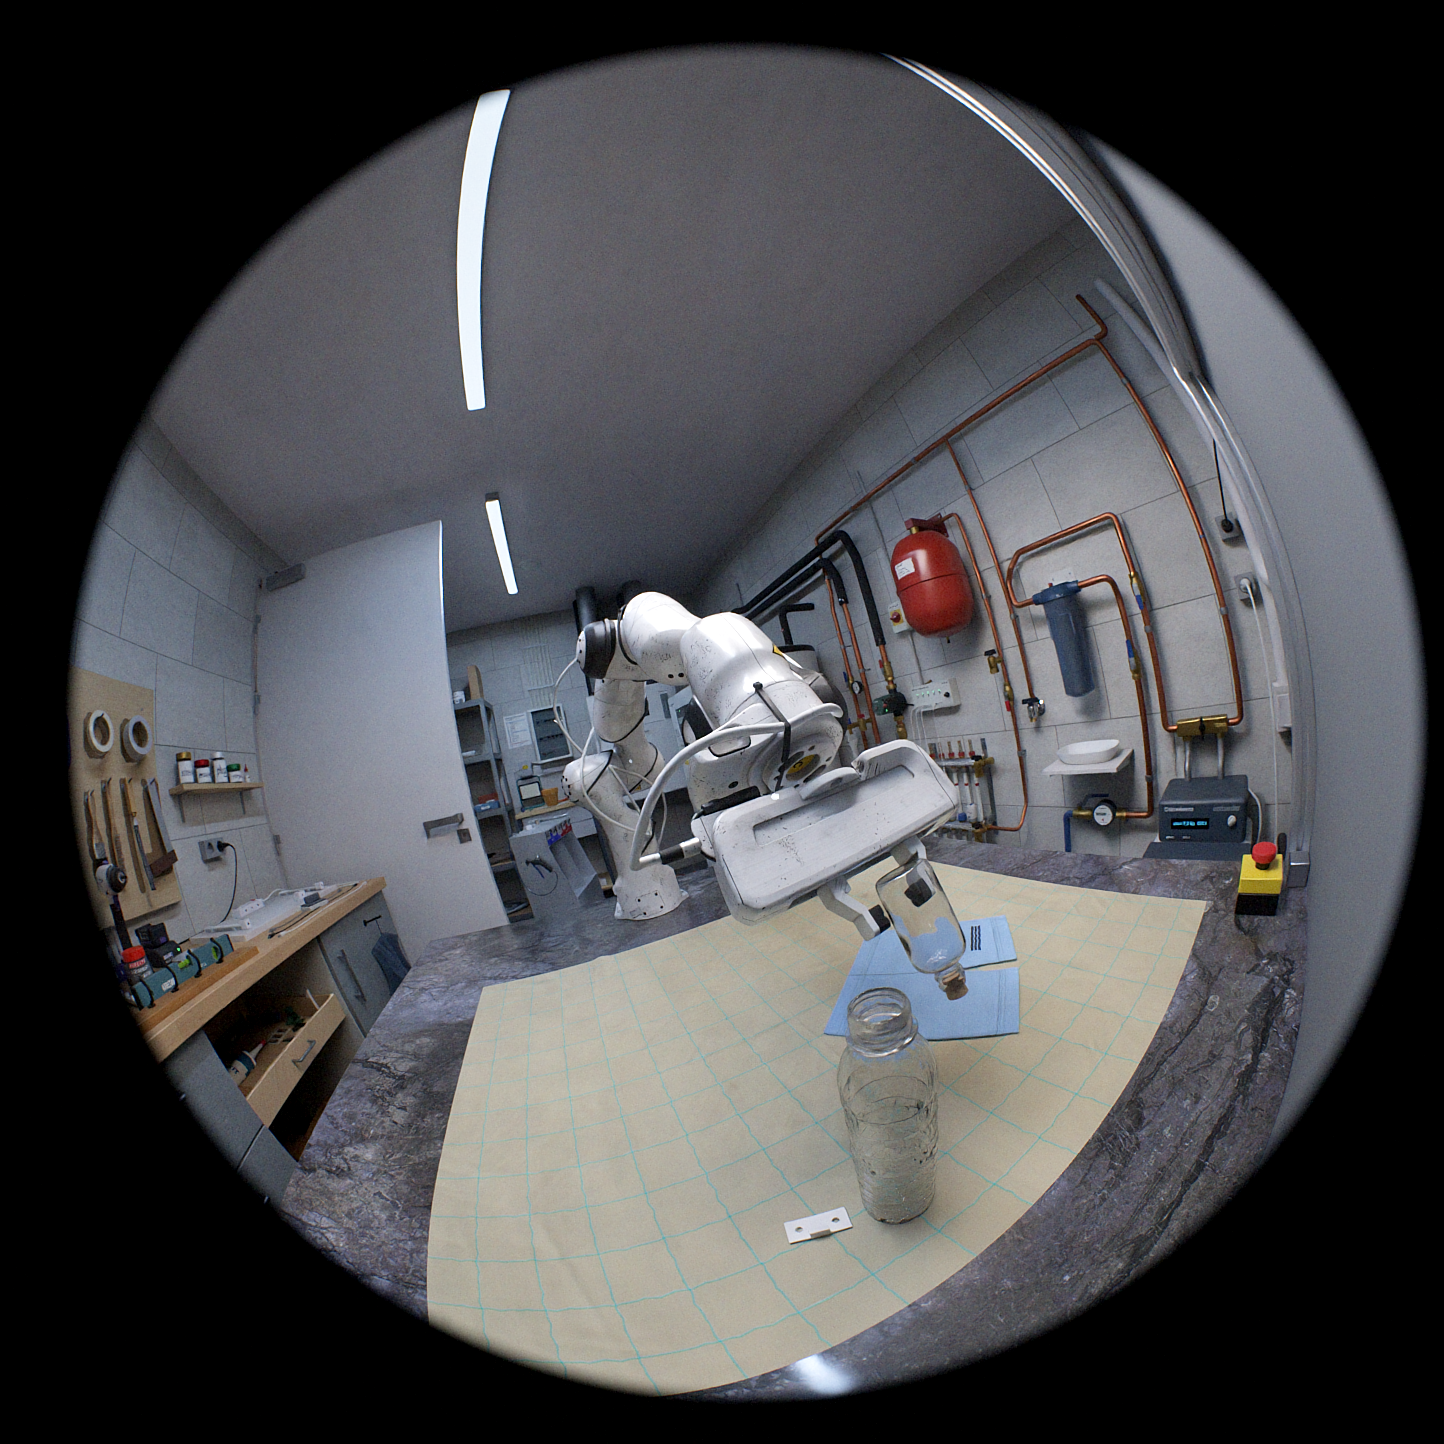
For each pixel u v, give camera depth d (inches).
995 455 45.02
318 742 44.85
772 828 10.92
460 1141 9.00
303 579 43.83
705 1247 5.56
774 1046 15.91
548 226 18.65
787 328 43.78
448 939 33.32
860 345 48.29
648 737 126.58
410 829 50.92
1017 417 39.50
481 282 22.00
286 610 42.22
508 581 98.67
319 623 45.65
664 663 22.61
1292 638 7.96
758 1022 18.03
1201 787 25.75
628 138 9.76
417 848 51.03
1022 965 15.88
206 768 22.52
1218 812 22.01
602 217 19.78
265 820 37.03
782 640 108.64
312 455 31.20
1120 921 14.99
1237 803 20.04
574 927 34.76
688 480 82.79
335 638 47.14
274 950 16.91
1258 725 21.70
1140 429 25.56
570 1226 5.94
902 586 54.57
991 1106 8.84
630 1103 12.91
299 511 39.03
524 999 22.26
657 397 54.53
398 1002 20.28
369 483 44.84
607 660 27.07
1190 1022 6.77
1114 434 28.87
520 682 131.99
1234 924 9.06
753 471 84.68
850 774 11.85
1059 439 35.72
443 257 16.41
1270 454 4.46
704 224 23.81
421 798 52.31
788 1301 3.25
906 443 57.93
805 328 44.04
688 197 19.46
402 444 41.47
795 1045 15.69
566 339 36.99
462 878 53.56
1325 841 4.80
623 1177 8.64
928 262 29.65
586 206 17.61
